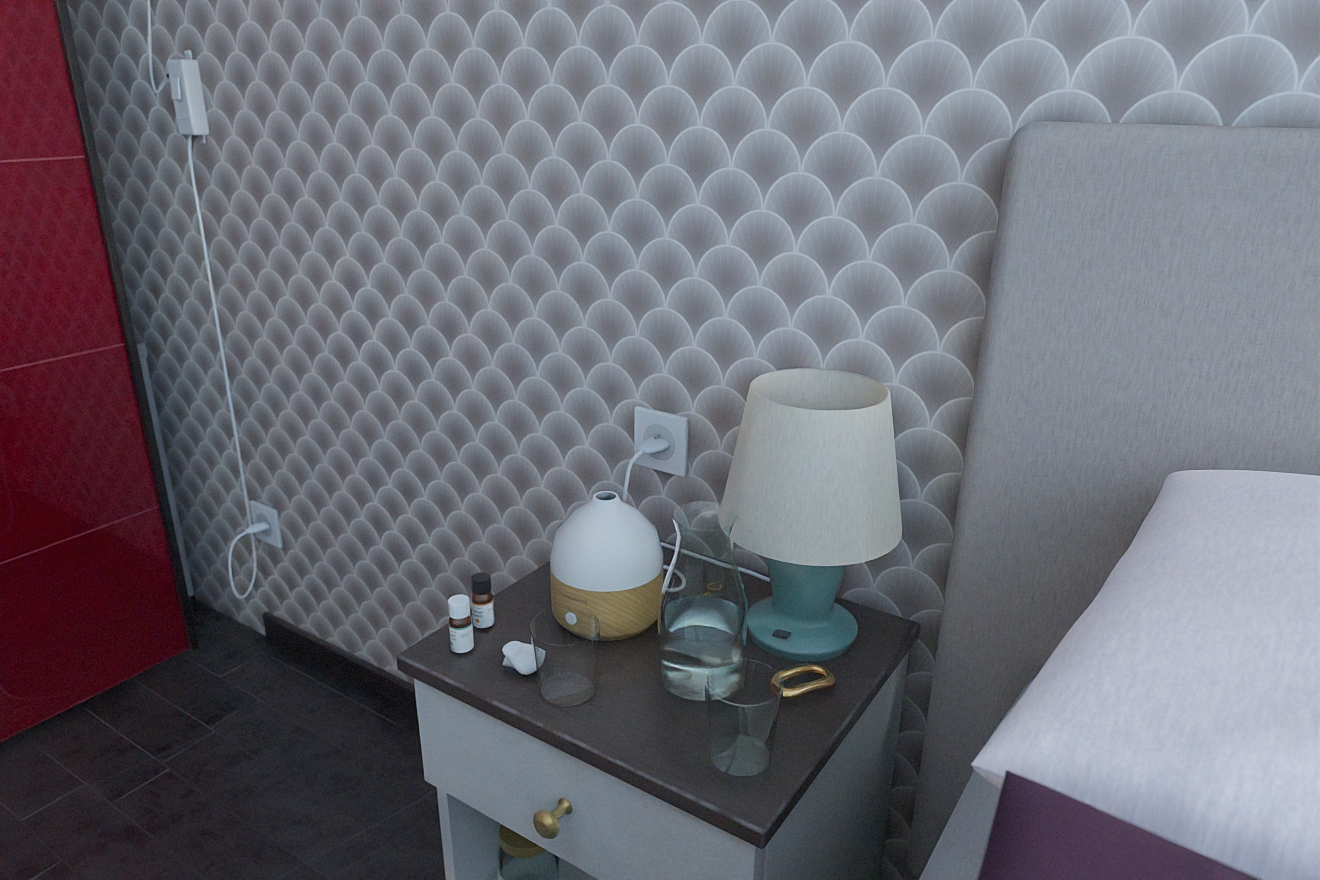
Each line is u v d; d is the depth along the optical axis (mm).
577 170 1189
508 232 1287
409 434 1546
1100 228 808
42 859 1457
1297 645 457
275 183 1544
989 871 379
